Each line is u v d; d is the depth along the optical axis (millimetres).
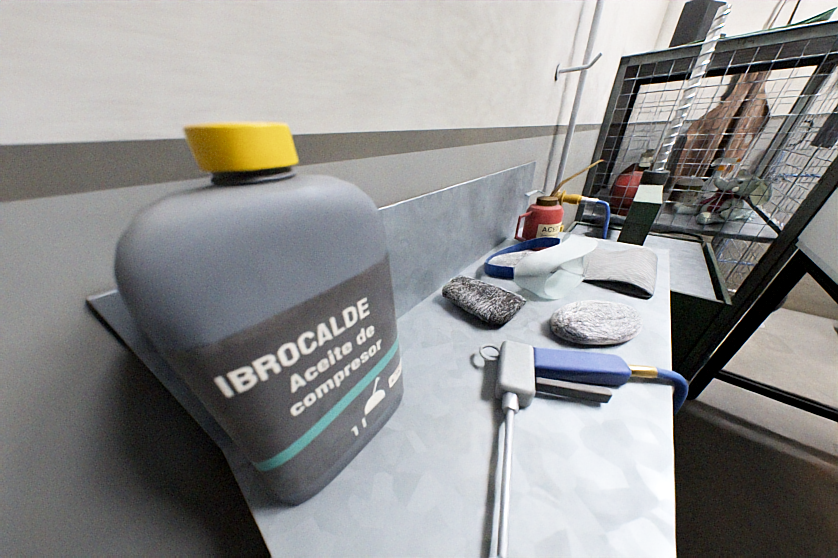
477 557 155
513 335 321
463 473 194
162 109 136
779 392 1027
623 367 245
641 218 670
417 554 158
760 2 1389
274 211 101
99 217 131
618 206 1250
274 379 125
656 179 808
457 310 370
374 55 218
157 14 126
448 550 158
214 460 219
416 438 217
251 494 188
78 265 131
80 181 123
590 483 185
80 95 116
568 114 691
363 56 211
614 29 786
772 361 1417
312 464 167
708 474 979
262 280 106
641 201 657
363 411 192
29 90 107
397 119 257
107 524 174
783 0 1347
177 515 209
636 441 208
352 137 226
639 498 177
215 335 101
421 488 187
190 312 93
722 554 798
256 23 154
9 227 113
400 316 360
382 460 204
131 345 152
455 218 394
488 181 441
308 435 155
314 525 171
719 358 1097
